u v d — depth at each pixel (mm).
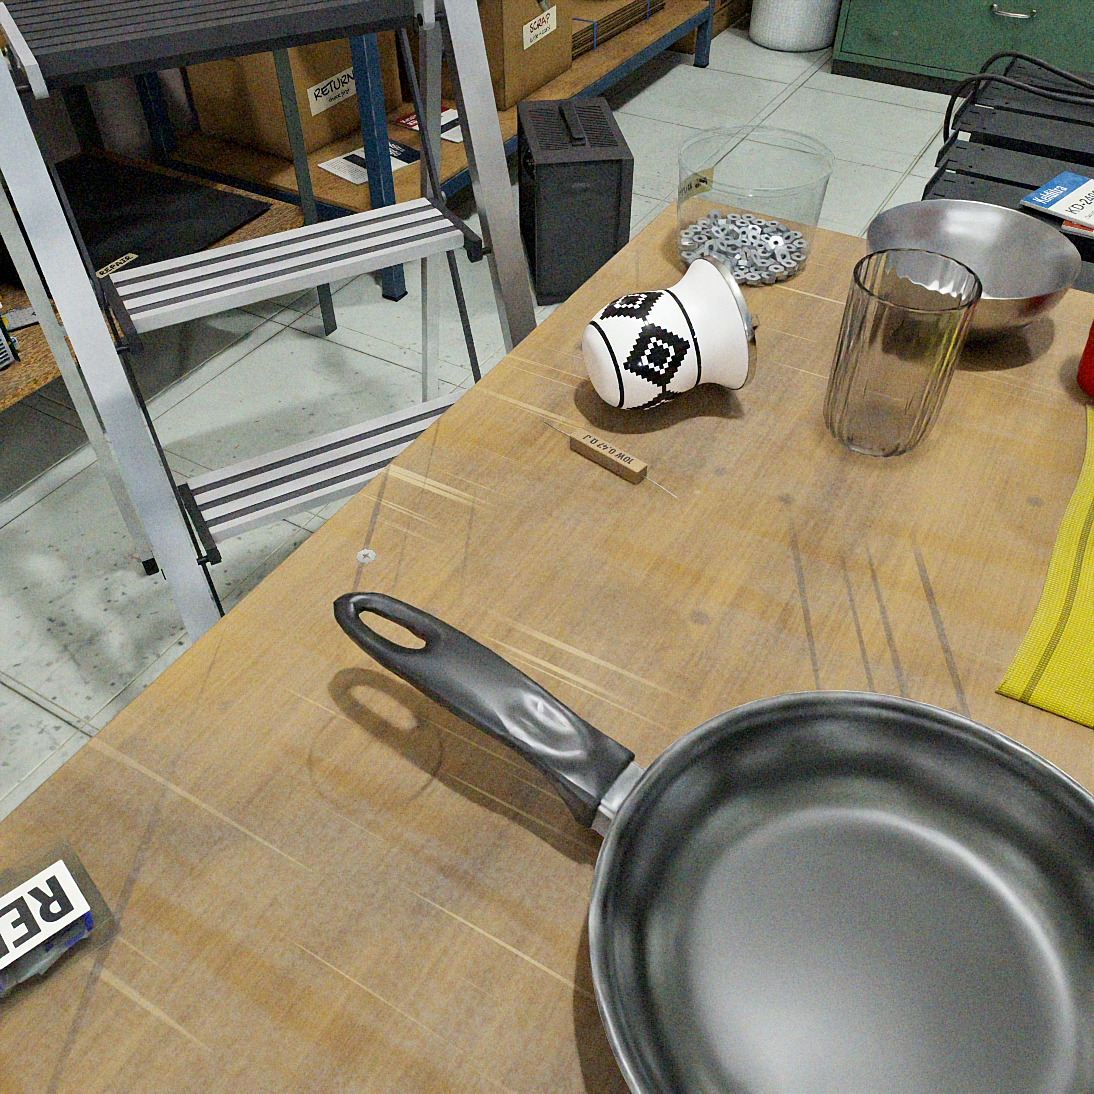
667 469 559
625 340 550
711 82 3293
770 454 568
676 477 554
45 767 1394
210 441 1922
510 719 380
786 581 496
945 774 393
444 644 399
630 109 3127
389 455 1181
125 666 1523
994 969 352
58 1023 344
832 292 697
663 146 2921
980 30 3037
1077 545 512
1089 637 467
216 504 1121
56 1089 329
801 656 461
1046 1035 337
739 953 358
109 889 380
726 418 592
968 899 371
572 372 627
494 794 409
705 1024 340
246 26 944
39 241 905
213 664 459
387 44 2467
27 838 395
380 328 2212
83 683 1500
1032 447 572
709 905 371
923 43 3138
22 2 985
